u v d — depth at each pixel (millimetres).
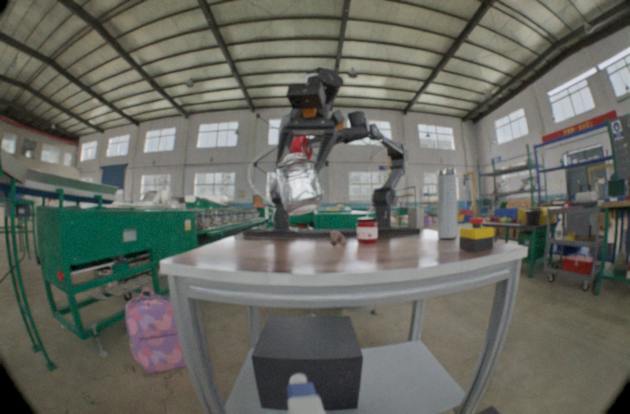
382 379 645
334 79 456
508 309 396
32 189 460
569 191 7785
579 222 2413
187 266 375
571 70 5881
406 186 16711
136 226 1283
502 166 14153
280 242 732
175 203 11850
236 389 567
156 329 800
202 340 399
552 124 8594
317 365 512
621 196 642
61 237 590
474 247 448
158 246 1541
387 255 509
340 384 506
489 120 15186
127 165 16031
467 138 16990
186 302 377
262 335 631
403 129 16922
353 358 516
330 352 547
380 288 391
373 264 433
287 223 904
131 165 15860
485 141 16049
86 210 803
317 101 415
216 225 2889
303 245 679
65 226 629
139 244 1297
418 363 709
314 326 712
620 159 749
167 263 373
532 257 1763
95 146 16208
